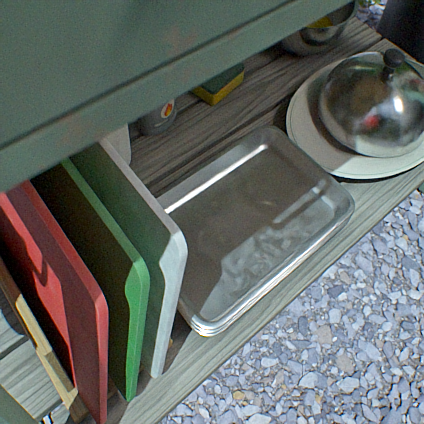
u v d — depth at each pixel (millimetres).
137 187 387
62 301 416
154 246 399
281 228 665
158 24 170
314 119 799
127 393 506
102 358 388
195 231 653
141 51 172
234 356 808
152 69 186
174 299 415
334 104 756
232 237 651
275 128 736
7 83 143
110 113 181
